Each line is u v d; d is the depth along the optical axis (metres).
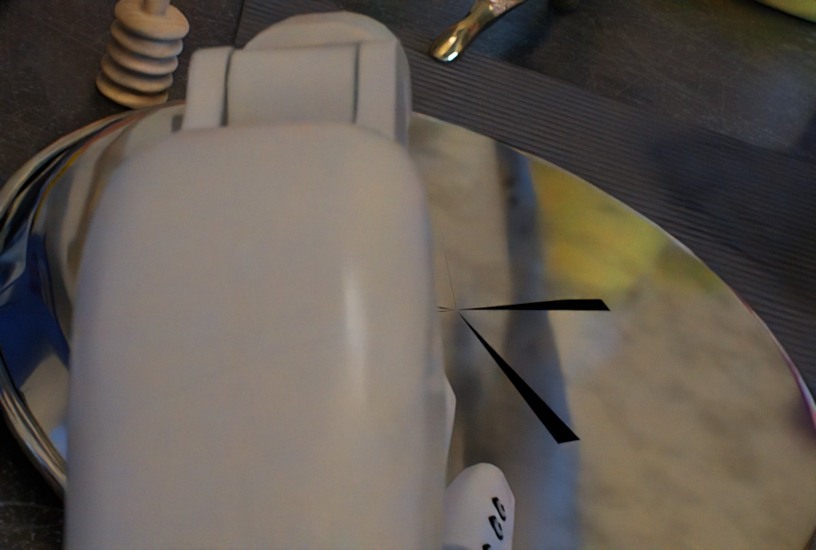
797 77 0.635
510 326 0.374
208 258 0.082
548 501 0.325
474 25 0.527
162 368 0.079
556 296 0.392
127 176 0.087
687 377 0.382
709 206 0.502
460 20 0.527
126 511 0.076
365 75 0.106
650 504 0.336
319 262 0.081
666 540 0.328
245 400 0.078
